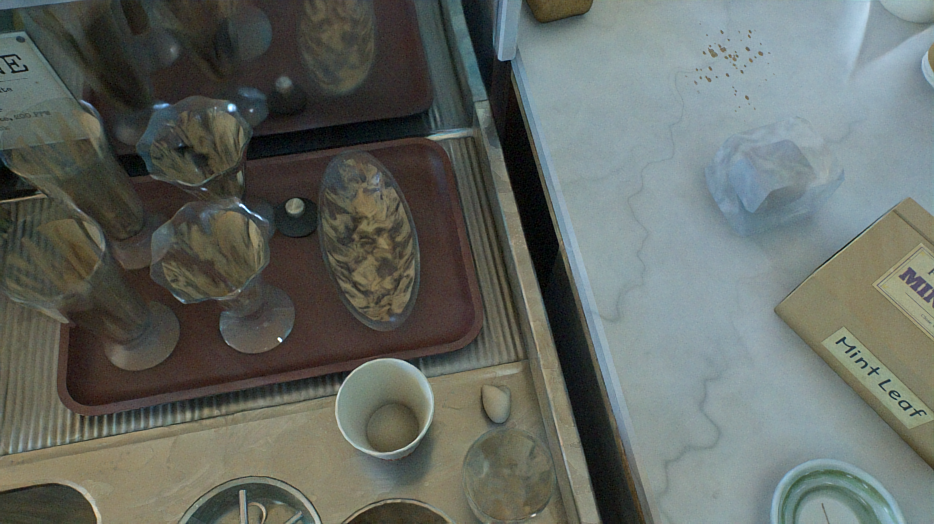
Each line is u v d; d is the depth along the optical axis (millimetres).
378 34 639
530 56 689
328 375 656
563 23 711
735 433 524
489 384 659
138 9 564
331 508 604
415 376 577
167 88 647
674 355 551
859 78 688
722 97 672
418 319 681
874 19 726
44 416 631
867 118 666
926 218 533
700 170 632
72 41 579
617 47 698
